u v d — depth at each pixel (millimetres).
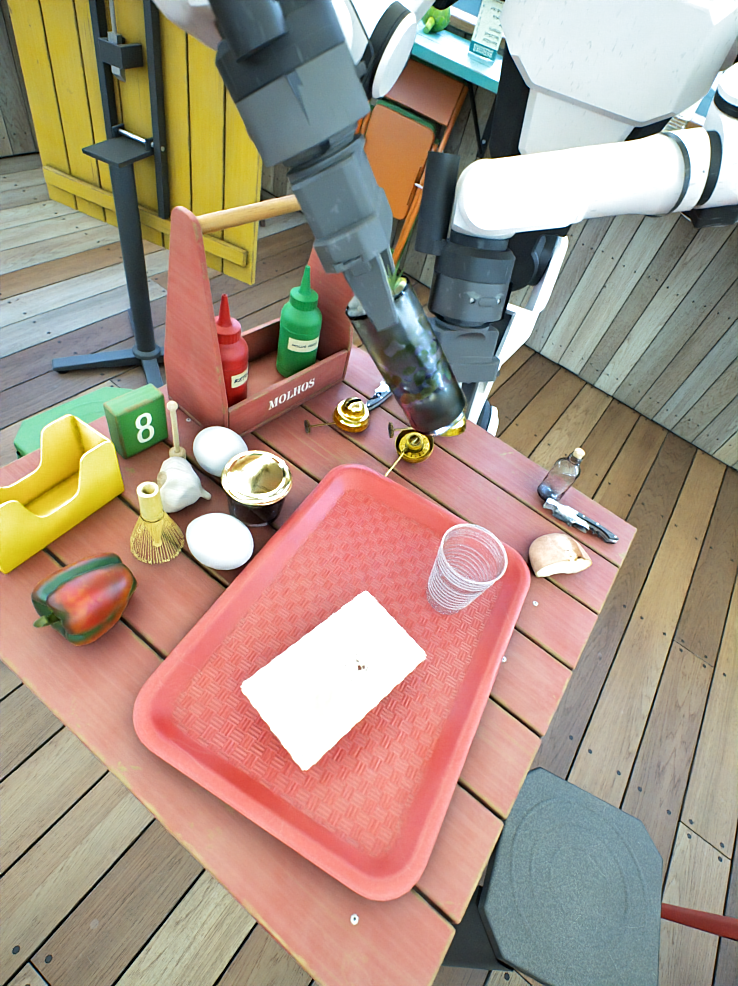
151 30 1190
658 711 1471
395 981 431
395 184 2281
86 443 626
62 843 1001
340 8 456
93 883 977
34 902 942
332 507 713
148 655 544
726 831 1308
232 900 1008
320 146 360
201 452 666
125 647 543
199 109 1296
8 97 2361
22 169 2463
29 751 1079
